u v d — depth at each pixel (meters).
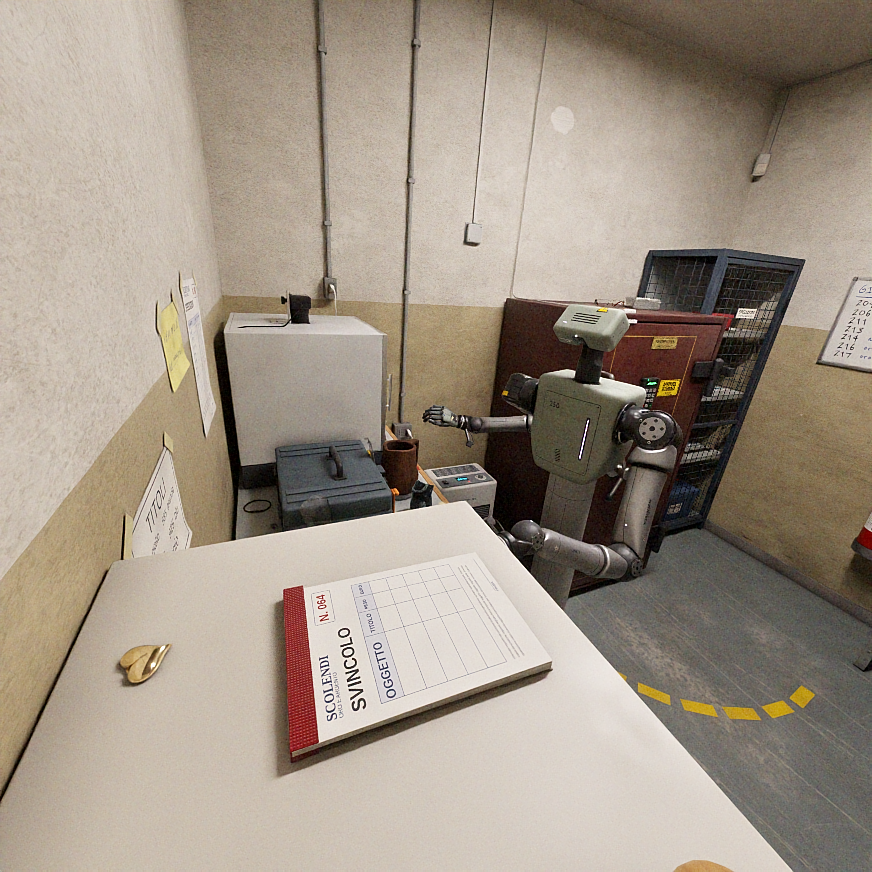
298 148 1.528
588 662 0.248
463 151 1.763
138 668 0.219
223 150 1.445
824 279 2.213
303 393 1.253
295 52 1.426
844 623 2.168
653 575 2.408
